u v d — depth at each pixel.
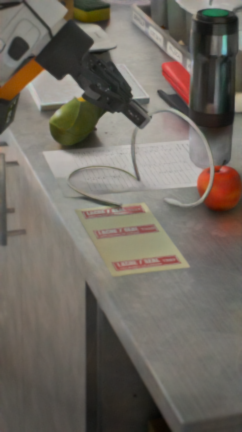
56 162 1.894
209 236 1.669
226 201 1.722
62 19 1.706
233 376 1.347
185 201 1.774
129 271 1.566
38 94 2.146
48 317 2.053
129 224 1.694
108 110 1.696
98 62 1.727
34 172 1.858
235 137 2.014
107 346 1.809
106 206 1.747
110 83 1.706
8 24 1.674
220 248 1.636
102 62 1.728
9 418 2.516
